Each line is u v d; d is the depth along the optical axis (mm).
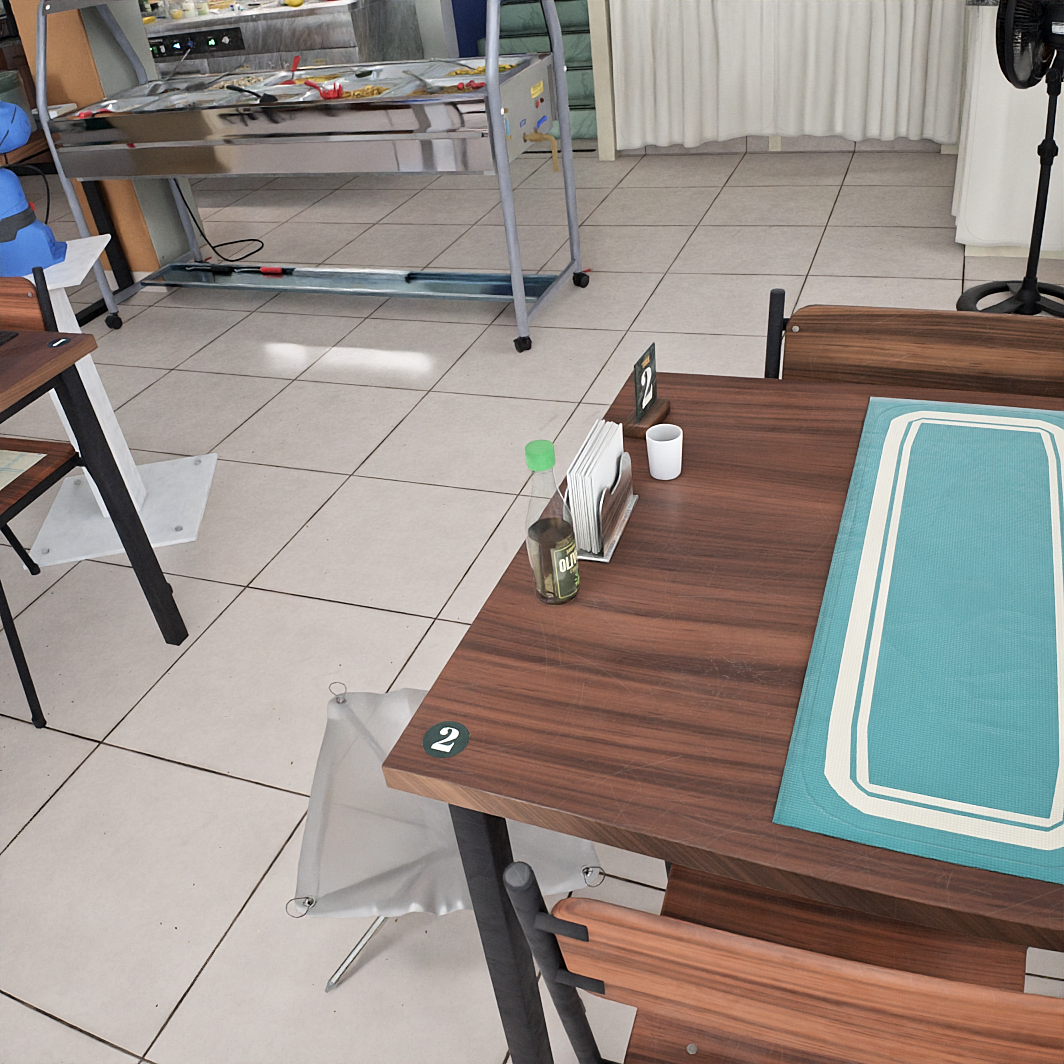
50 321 1988
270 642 2212
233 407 3235
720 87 4680
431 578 2334
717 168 4749
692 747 855
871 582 1002
